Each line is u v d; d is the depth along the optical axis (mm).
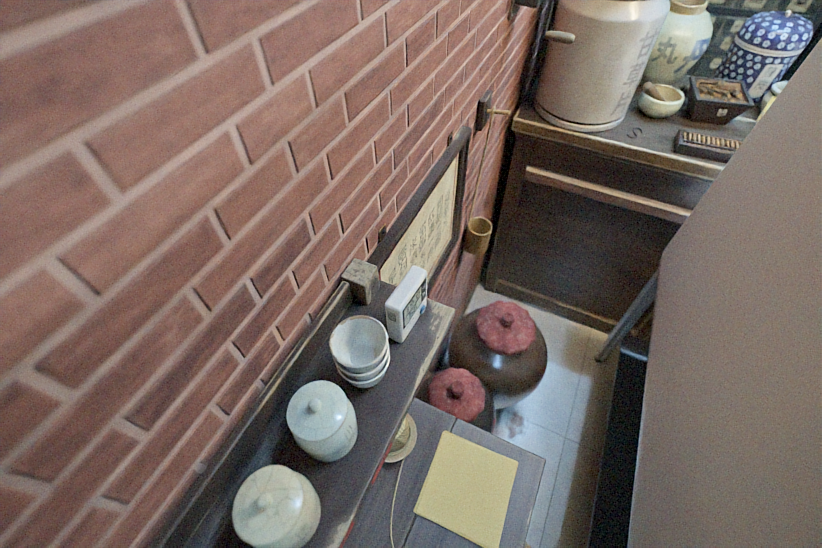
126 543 374
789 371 570
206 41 278
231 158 332
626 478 1346
